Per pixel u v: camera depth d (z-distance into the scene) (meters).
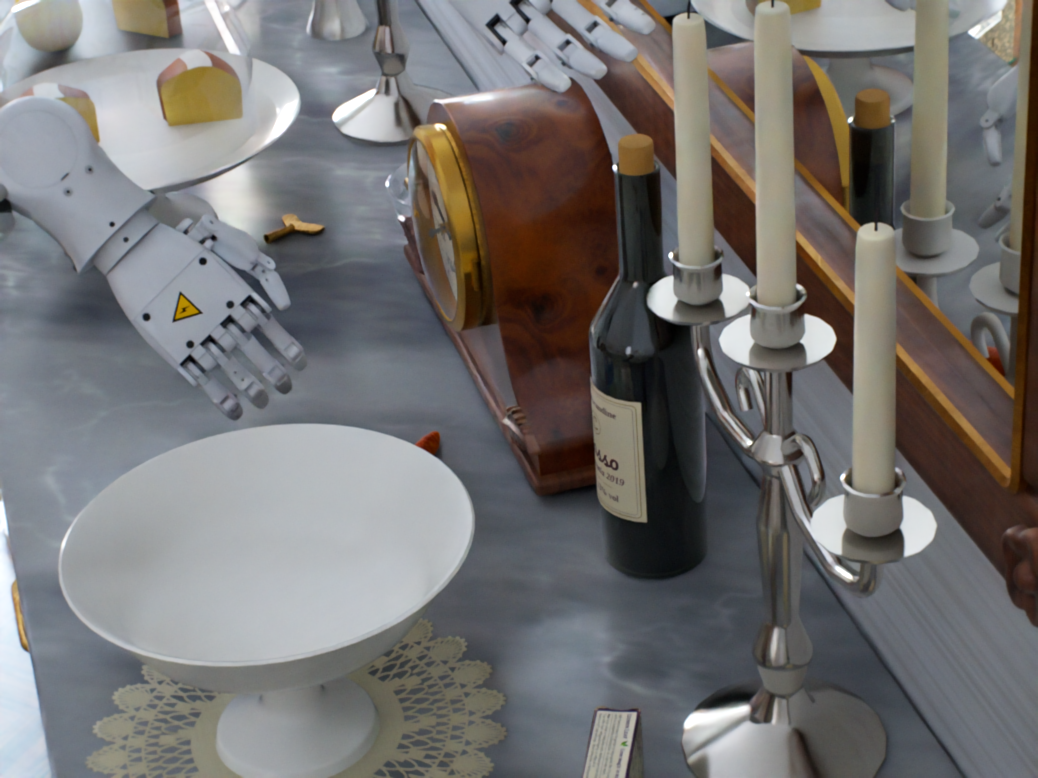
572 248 1.683
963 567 1.334
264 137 2.004
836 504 1.204
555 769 1.420
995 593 1.296
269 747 1.432
